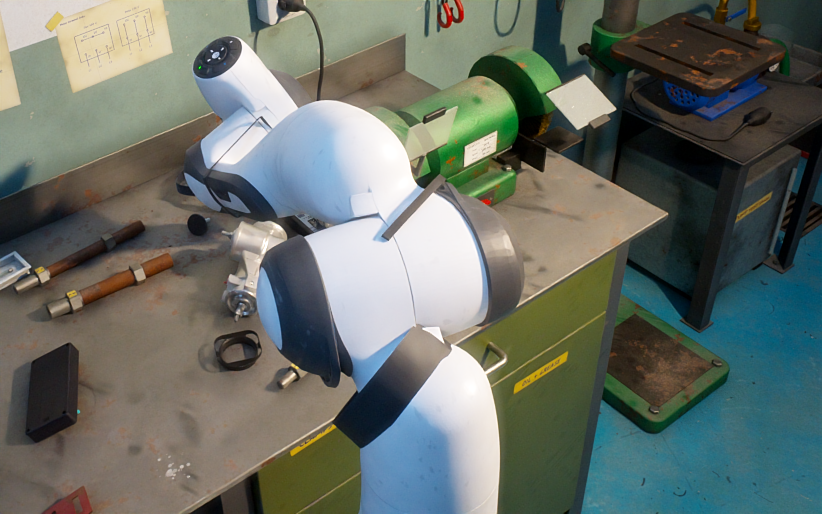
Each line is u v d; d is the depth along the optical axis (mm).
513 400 1491
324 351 671
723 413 2142
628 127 2604
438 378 651
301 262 682
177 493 1100
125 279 1409
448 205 720
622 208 1471
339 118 765
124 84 1590
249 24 1686
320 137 751
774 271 2519
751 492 1964
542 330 1442
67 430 1199
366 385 654
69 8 1469
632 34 1859
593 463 2063
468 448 646
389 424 653
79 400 1240
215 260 1461
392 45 1871
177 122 1691
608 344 1633
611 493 1995
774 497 1949
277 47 1747
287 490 1234
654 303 2462
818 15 2964
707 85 1666
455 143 1391
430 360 660
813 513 1910
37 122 1527
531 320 1407
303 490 1256
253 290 1320
